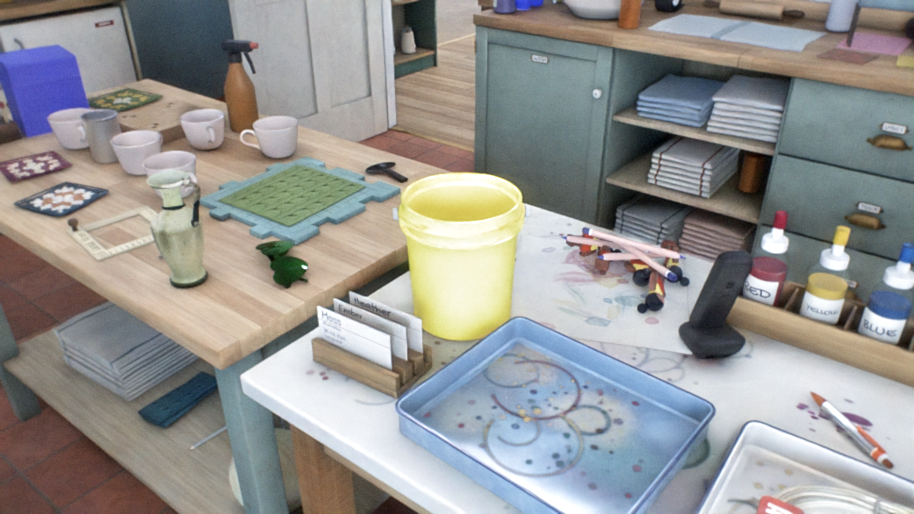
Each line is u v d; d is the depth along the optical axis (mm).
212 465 1658
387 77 4100
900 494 785
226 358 1024
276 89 3513
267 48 3400
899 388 969
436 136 4130
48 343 2063
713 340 995
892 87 1960
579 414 920
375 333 939
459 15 7015
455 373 965
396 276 1387
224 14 4239
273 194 1418
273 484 1256
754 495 806
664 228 2665
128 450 1699
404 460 857
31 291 2710
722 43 2297
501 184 1075
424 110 4532
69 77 1755
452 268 991
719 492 806
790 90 2152
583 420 910
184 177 1093
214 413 1809
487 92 2829
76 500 1850
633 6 2442
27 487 1885
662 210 2751
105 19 3113
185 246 1111
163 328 1091
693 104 2420
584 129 2626
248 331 1050
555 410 927
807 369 1004
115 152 1512
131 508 1825
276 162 1606
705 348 996
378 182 1481
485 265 996
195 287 1155
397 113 4482
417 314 1083
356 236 1303
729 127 2364
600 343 1057
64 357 1965
